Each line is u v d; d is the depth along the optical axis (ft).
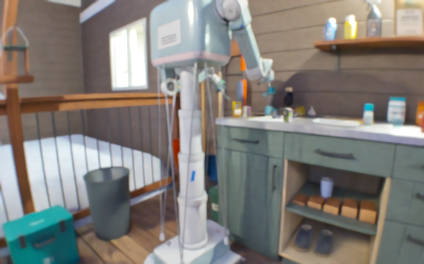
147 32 9.229
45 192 5.698
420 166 2.896
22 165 4.582
